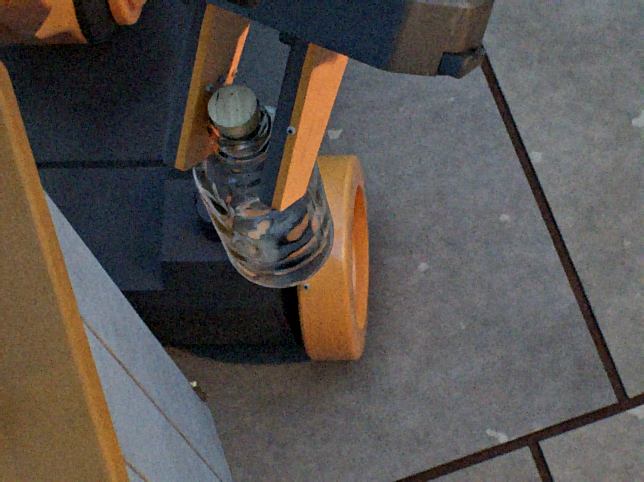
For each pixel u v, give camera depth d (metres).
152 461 1.195
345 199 1.645
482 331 1.790
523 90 1.873
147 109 1.731
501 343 1.784
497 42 1.895
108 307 1.250
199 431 1.536
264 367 1.806
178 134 0.557
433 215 1.838
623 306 1.781
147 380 1.318
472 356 1.783
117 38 1.761
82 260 1.206
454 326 1.796
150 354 1.390
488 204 1.835
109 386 1.126
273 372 1.803
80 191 1.686
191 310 1.652
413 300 1.810
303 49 0.527
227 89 0.554
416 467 1.752
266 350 1.812
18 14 1.409
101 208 1.677
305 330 1.658
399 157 1.865
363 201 1.769
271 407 1.791
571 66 1.875
